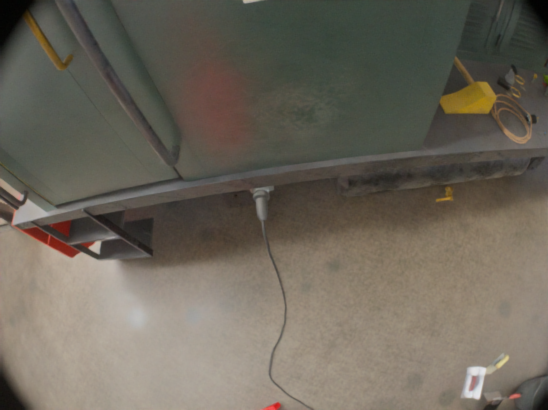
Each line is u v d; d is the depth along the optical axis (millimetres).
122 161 748
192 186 874
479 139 826
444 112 888
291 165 860
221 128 686
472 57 993
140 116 521
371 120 701
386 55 512
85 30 311
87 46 336
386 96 623
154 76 509
